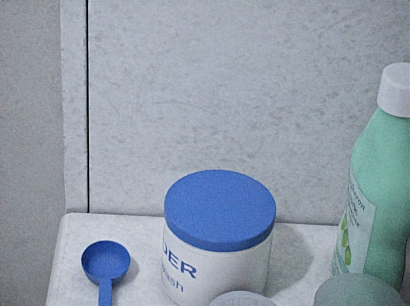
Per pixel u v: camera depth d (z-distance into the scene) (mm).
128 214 1197
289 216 1197
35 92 1821
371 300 977
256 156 1146
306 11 1037
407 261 1159
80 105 1109
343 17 1041
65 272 1114
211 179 1085
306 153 1143
